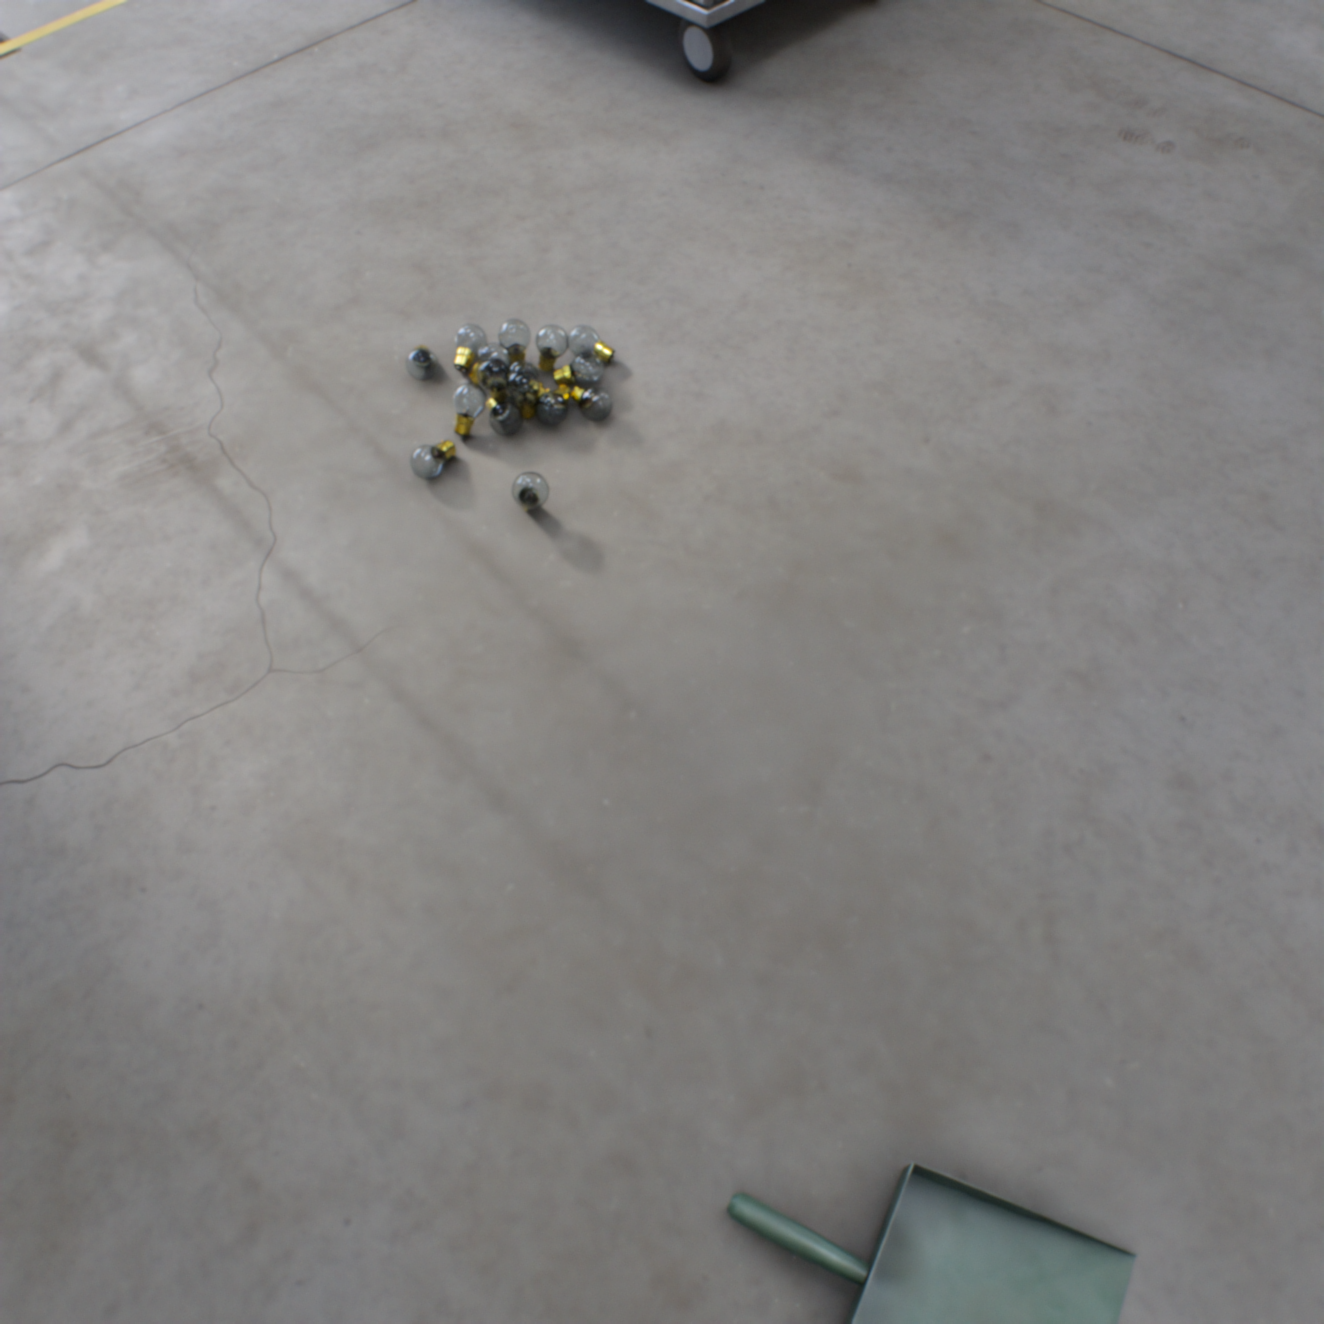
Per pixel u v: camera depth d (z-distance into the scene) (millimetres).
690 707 1106
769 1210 794
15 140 1870
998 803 1026
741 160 1686
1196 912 953
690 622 1168
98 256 1634
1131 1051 888
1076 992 919
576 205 1635
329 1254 829
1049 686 1099
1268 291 1447
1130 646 1122
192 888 1016
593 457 1319
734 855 1010
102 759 1105
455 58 1936
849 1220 827
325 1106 895
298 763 1091
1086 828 1007
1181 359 1373
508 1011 936
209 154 1790
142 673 1166
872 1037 907
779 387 1375
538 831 1034
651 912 982
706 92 1816
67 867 1035
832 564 1204
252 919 996
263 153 1780
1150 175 1618
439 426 1366
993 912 965
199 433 1384
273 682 1150
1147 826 1004
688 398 1372
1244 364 1363
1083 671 1107
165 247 1636
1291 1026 890
